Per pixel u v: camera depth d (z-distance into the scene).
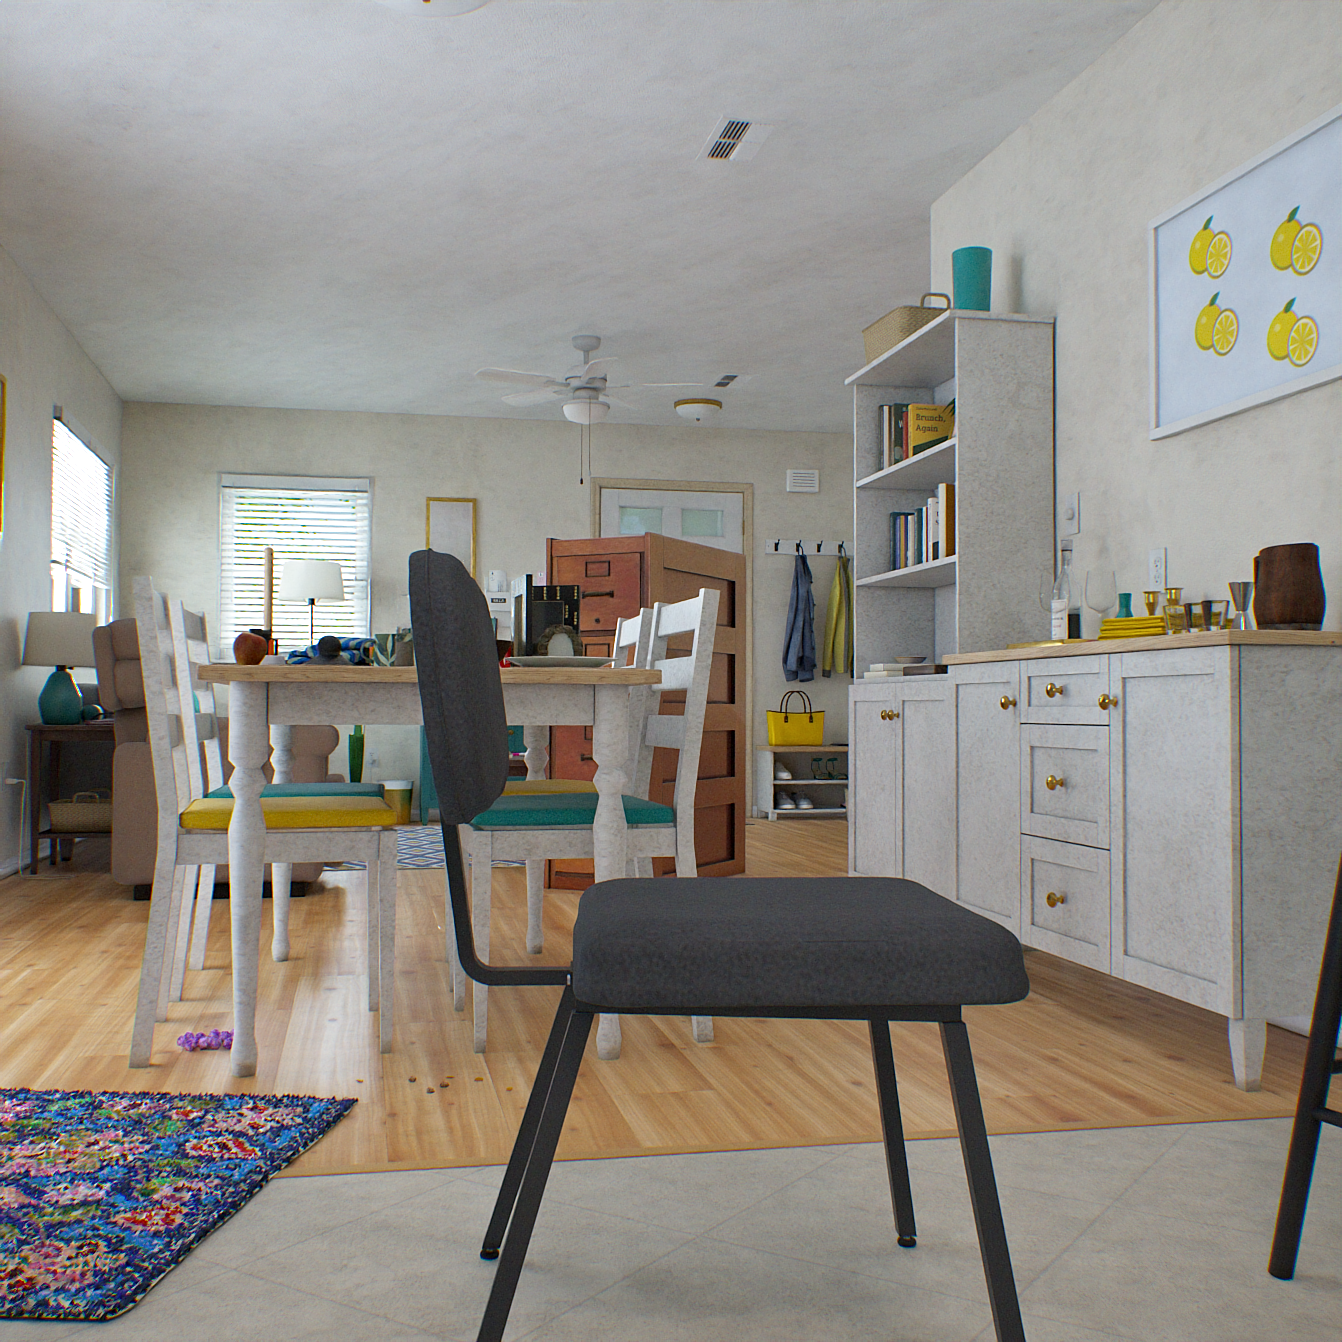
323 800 3.075
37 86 4.126
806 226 5.297
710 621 2.967
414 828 8.060
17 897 5.112
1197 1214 1.940
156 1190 1.999
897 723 4.450
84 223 5.295
